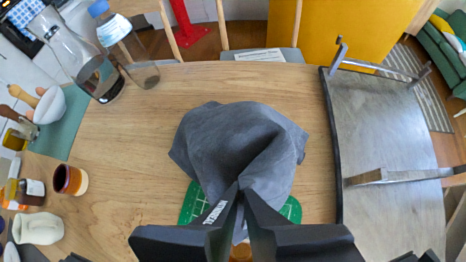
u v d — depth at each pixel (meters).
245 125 0.143
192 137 0.181
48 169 0.275
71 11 0.975
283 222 0.065
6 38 0.461
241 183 0.107
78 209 0.230
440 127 0.898
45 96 0.316
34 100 0.367
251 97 0.294
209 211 0.076
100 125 0.307
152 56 1.545
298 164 0.235
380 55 0.670
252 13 1.572
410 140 0.202
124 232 0.212
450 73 0.880
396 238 0.147
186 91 0.315
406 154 0.194
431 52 1.094
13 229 0.119
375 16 0.461
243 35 1.524
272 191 0.116
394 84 0.253
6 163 0.749
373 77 0.263
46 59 0.891
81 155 0.281
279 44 0.965
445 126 0.893
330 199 0.210
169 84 0.329
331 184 0.219
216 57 1.410
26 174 0.276
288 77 0.307
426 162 0.181
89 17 1.250
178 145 0.251
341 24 0.573
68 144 0.295
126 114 0.310
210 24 1.683
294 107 0.278
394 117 0.224
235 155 0.142
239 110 0.166
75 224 0.216
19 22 0.495
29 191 0.199
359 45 0.625
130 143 0.280
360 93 0.250
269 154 0.127
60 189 0.205
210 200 0.146
